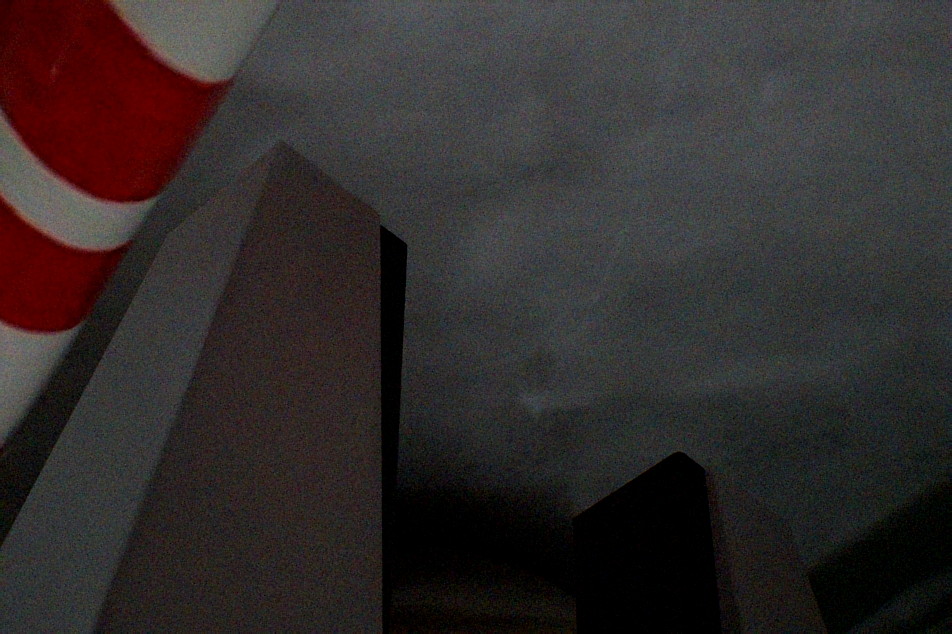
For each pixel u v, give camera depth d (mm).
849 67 169
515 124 167
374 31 156
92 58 120
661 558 91
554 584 224
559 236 180
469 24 157
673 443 211
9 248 132
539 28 158
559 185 174
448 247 178
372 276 83
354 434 75
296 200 83
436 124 165
